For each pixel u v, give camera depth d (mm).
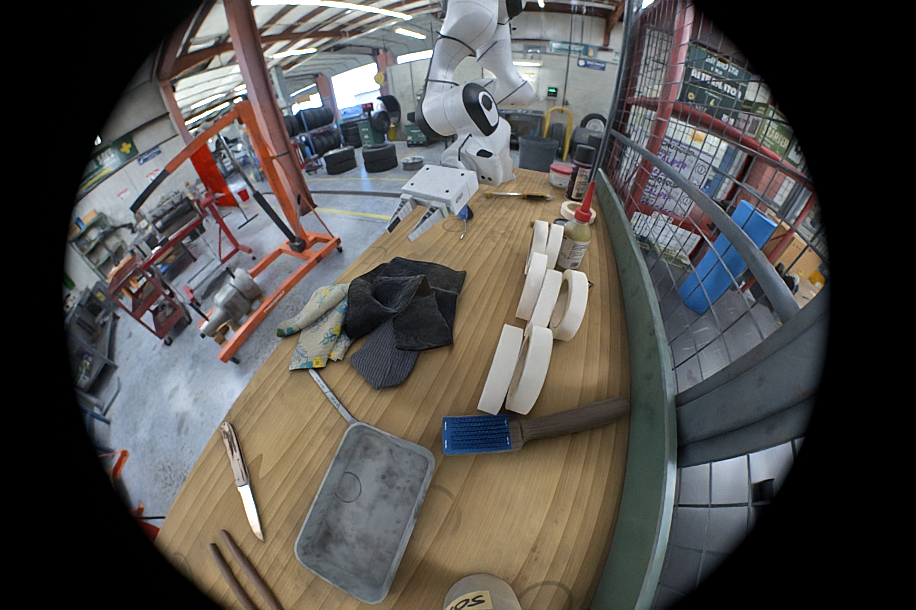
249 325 1323
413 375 322
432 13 4894
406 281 401
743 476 125
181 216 1378
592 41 4293
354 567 141
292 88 9095
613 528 153
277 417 272
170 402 992
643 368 256
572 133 4166
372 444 246
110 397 807
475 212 638
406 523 182
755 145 239
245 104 932
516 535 172
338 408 283
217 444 227
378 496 202
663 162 350
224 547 122
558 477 212
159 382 1090
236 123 6445
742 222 208
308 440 254
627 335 335
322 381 311
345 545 158
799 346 54
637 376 264
